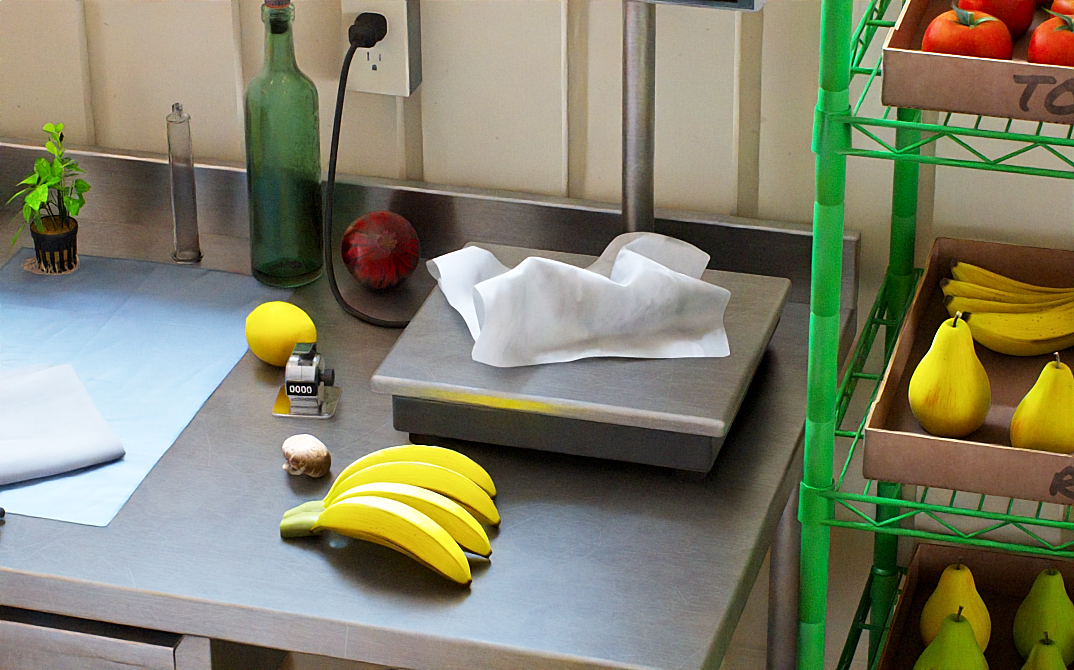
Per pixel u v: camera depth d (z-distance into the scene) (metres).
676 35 2.844
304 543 2.489
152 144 3.071
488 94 2.931
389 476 2.483
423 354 2.630
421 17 2.913
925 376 2.504
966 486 2.453
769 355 2.793
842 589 3.078
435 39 2.920
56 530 2.512
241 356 2.800
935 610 2.813
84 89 3.068
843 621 3.096
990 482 2.445
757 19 2.827
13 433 2.634
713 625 2.367
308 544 2.488
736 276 2.768
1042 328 2.651
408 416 2.618
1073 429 2.463
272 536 2.500
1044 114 2.282
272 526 2.515
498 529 2.507
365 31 2.843
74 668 2.522
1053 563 2.922
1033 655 2.711
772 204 2.897
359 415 2.693
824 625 2.536
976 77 2.284
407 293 2.922
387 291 2.926
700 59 2.848
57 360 2.795
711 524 2.511
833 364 2.412
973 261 2.795
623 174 2.801
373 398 2.723
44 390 2.683
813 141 2.326
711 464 2.556
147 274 2.965
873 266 2.896
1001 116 2.295
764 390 2.730
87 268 2.979
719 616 2.379
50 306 2.901
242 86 3.022
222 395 2.731
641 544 2.483
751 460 2.611
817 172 2.337
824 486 2.464
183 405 2.712
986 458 2.434
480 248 2.829
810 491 2.465
